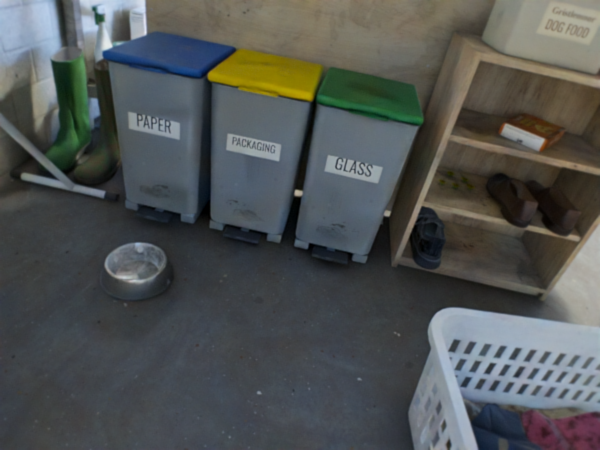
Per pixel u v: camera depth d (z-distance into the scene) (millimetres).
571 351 840
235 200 1231
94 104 1795
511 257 1373
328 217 1212
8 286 992
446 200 1188
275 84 1012
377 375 960
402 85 1204
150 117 1115
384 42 1216
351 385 927
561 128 1139
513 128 1078
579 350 838
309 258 1270
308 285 1171
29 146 1091
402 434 849
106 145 1440
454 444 605
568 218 1094
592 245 1622
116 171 1482
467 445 575
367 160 1084
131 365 878
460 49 1054
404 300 1184
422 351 1040
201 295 1075
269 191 1194
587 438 837
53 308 963
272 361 945
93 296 1012
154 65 1022
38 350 868
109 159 1441
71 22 1460
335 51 1253
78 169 1377
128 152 1195
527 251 1418
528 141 1062
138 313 993
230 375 898
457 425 604
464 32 1166
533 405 933
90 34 1649
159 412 805
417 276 1283
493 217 1154
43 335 900
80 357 872
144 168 1218
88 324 944
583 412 911
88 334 922
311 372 938
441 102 1133
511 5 940
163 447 753
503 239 1458
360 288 1196
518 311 1224
